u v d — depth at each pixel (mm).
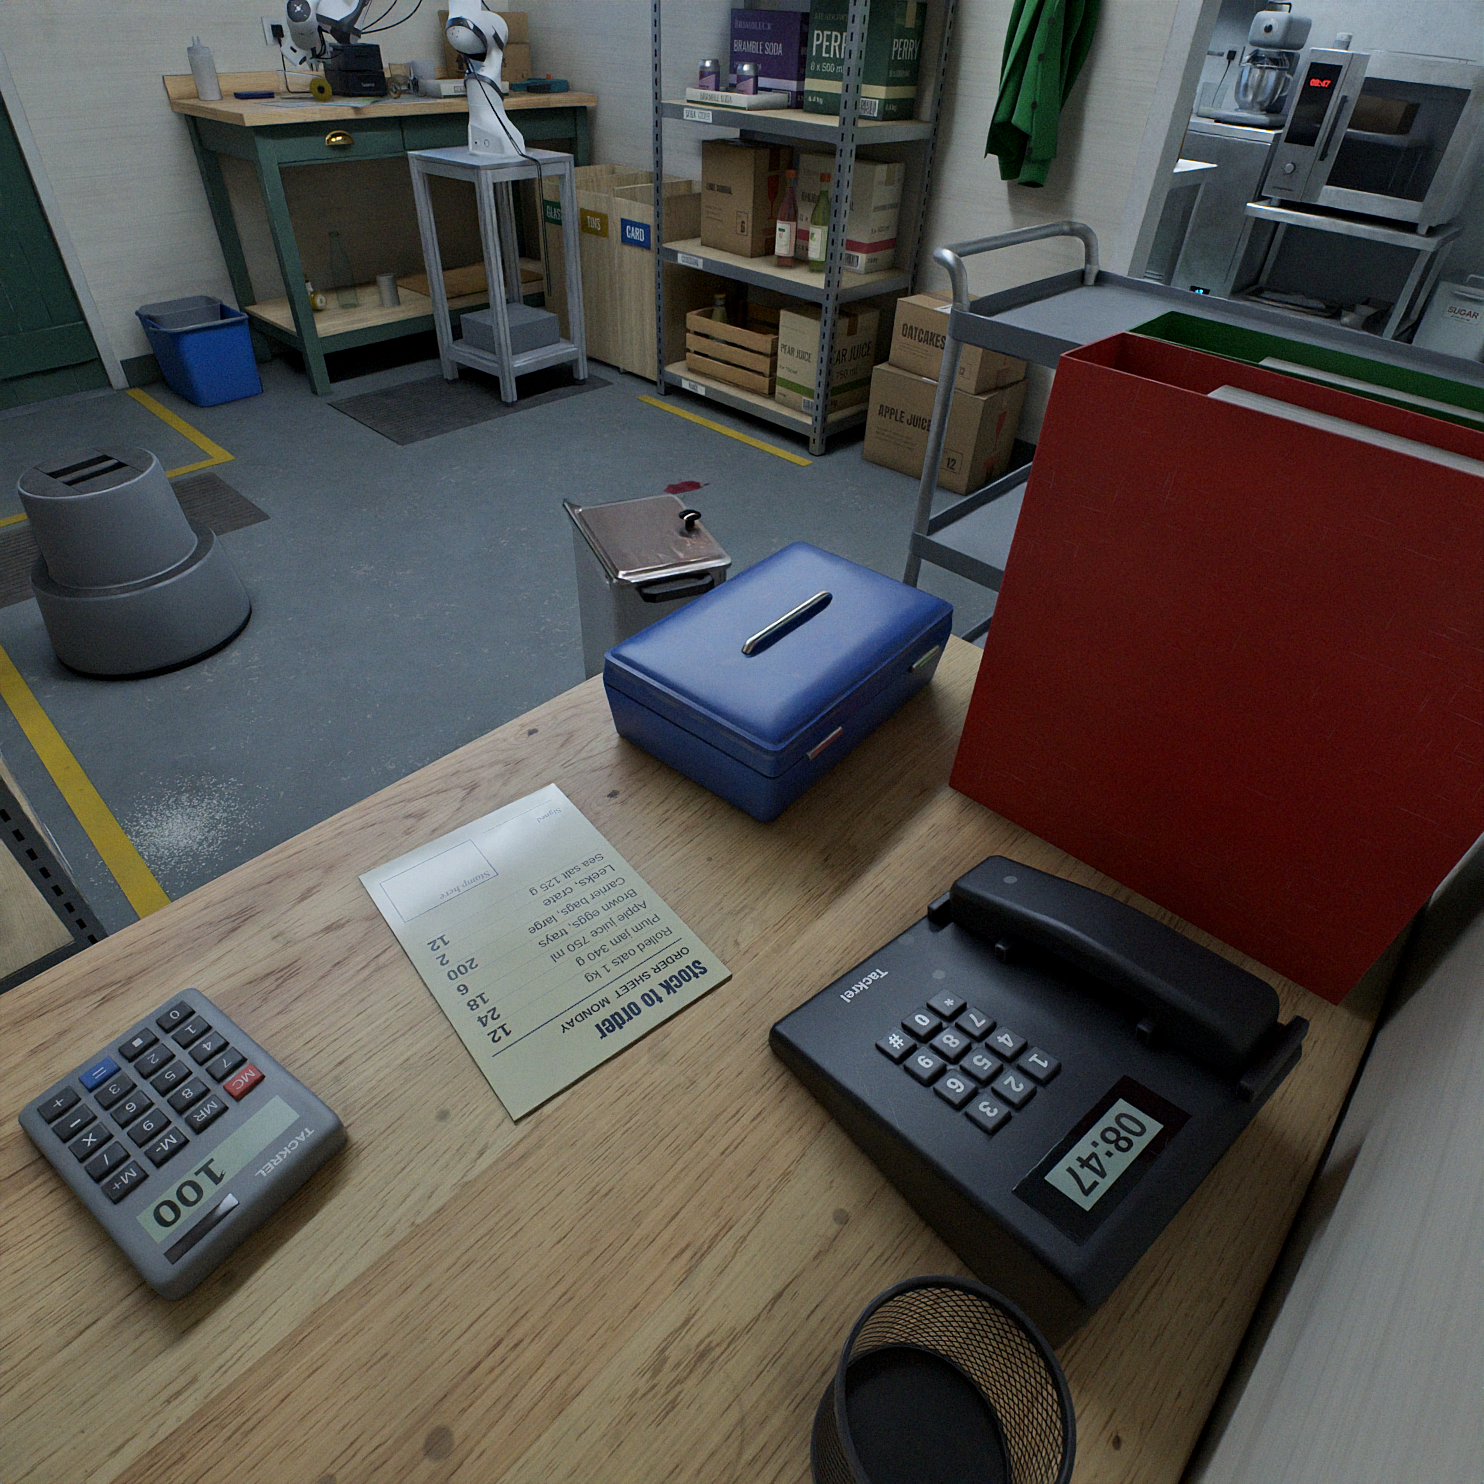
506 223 3212
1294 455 411
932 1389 371
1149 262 4357
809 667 637
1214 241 4120
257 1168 413
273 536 2403
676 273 3192
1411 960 555
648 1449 353
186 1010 479
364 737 1786
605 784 654
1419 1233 297
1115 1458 356
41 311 2952
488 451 2890
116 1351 368
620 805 638
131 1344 370
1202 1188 444
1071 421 476
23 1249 396
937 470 1382
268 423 3008
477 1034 492
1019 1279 374
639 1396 367
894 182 2711
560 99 3306
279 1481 338
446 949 534
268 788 1663
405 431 2980
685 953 540
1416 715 426
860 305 2946
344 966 524
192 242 3167
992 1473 349
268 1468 341
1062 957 474
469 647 2040
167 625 1872
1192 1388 376
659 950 541
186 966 518
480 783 649
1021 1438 361
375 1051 483
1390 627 417
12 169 2718
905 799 655
